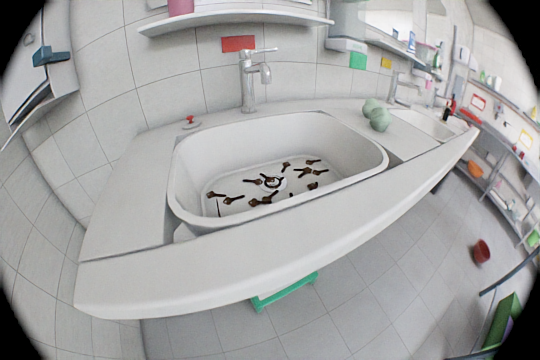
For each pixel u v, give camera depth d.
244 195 0.400
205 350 0.552
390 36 0.468
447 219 1.023
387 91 0.682
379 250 0.953
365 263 0.900
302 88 0.543
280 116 0.432
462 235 0.848
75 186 0.384
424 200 1.243
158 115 0.422
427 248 0.874
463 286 0.527
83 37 0.151
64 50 0.119
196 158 0.386
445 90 0.892
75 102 0.250
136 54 0.282
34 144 0.193
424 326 0.472
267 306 0.762
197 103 0.452
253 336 0.633
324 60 0.493
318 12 0.363
